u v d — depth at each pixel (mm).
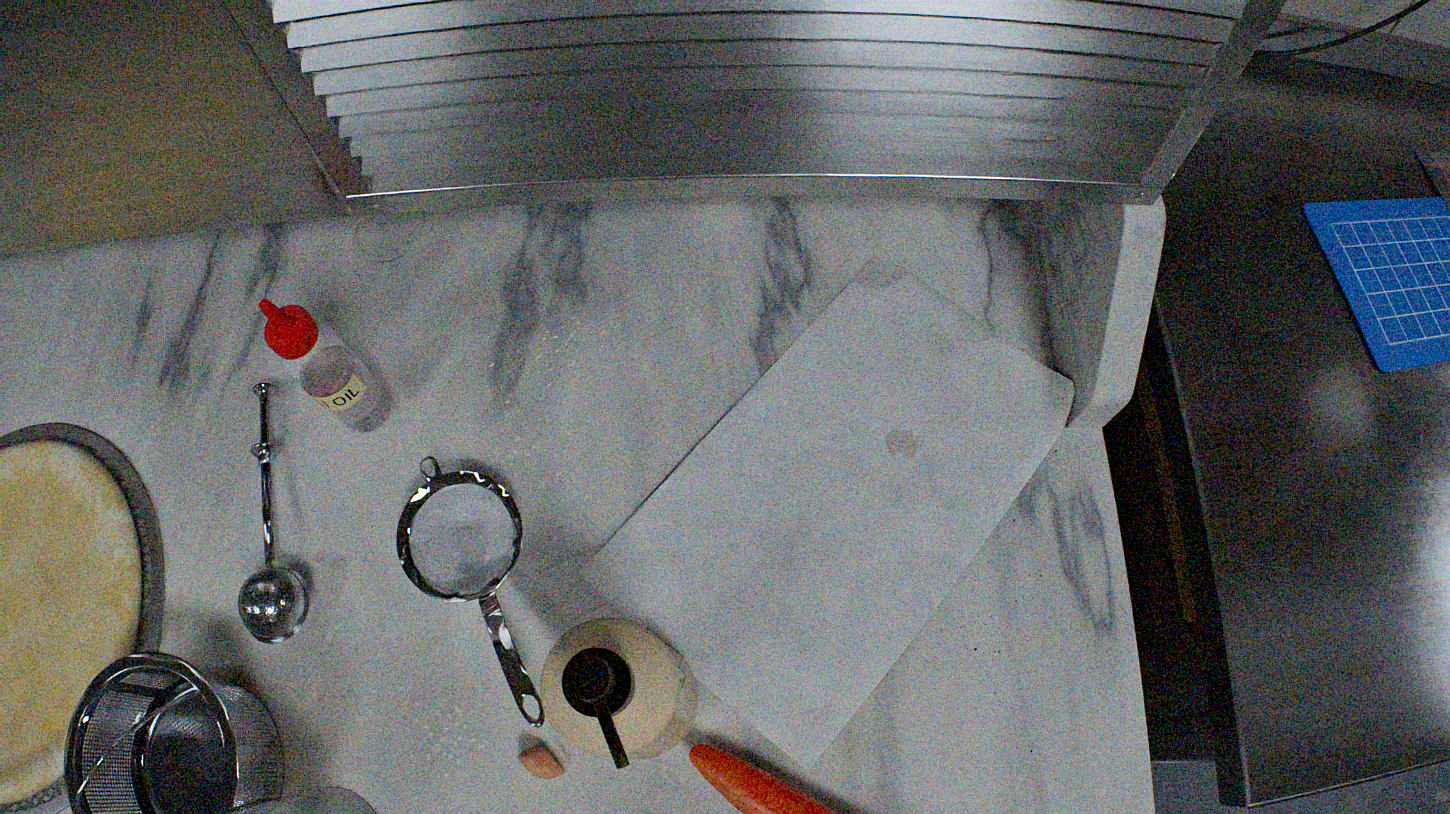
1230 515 536
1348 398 575
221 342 579
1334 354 591
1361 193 663
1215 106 371
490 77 359
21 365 569
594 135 395
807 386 568
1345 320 604
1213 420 565
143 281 602
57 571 492
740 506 532
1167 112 384
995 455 551
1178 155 410
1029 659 498
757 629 501
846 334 585
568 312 591
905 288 601
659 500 532
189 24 296
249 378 567
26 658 466
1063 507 538
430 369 571
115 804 438
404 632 497
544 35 334
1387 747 467
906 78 367
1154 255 467
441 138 391
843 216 628
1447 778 1228
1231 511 537
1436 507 538
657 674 367
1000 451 552
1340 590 513
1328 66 735
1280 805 1229
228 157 382
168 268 607
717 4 322
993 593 515
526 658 494
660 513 528
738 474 541
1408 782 1231
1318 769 464
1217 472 549
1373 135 697
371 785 458
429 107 373
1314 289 616
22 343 578
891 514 532
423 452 546
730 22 335
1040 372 572
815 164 425
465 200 437
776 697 484
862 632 501
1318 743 471
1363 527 532
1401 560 522
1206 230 635
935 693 489
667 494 533
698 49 349
